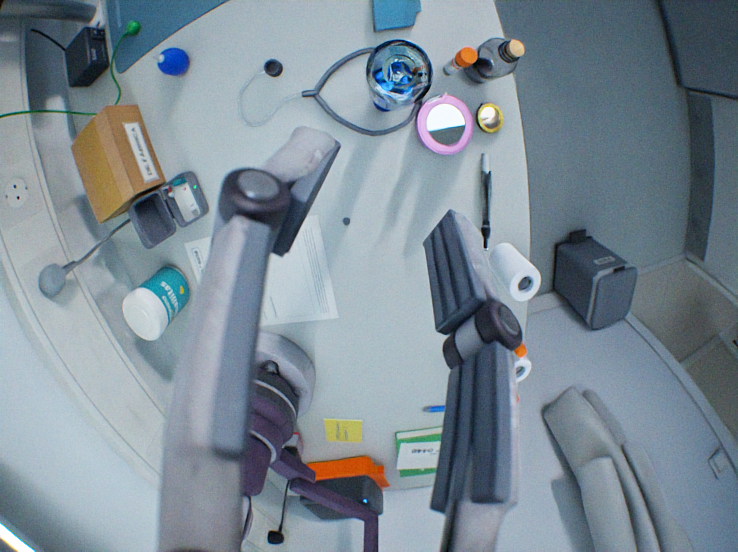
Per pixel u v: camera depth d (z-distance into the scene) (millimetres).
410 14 223
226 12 230
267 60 264
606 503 349
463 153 306
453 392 54
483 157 298
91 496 225
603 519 333
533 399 813
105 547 202
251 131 305
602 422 520
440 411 497
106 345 300
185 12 222
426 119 276
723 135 405
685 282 1096
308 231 362
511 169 308
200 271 396
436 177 322
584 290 916
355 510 461
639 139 796
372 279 390
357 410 518
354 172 326
